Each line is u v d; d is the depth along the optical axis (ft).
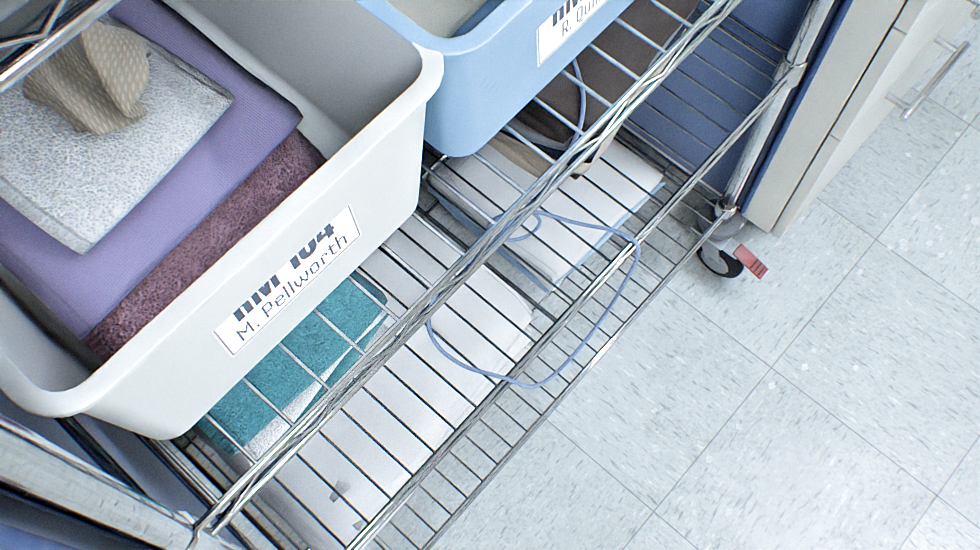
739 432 4.912
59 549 1.285
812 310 5.175
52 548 1.264
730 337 5.119
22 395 1.385
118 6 2.105
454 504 4.781
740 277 5.257
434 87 1.593
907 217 5.393
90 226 1.833
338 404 1.975
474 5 2.233
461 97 1.821
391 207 1.895
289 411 2.823
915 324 5.137
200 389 1.750
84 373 1.829
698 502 4.772
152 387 1.574
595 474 4.834
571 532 4.721
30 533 1.211
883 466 4.834
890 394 4.983
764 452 4.869
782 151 4.404
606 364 5.066
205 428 2.762
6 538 1.145
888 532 4.704
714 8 2.260
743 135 4.354
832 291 5.218
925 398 4.973
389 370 3.145
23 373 1.402
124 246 1.864
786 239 5.347
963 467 4.827
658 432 4.916
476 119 1.943
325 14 1.783
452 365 3.827
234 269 1.462
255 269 1.578
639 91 3.517
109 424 3.322
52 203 1.842
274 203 1.979
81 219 1.833
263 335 1.818
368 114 1.957
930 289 5.217
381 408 3.739
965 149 5.565
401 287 3.933
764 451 4.871
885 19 3.427
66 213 1.835
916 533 4.701
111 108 1.878
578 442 4.900
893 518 4.731
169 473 3.670
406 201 1.942
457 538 4.715
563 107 3.130
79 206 1.841
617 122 2.240
